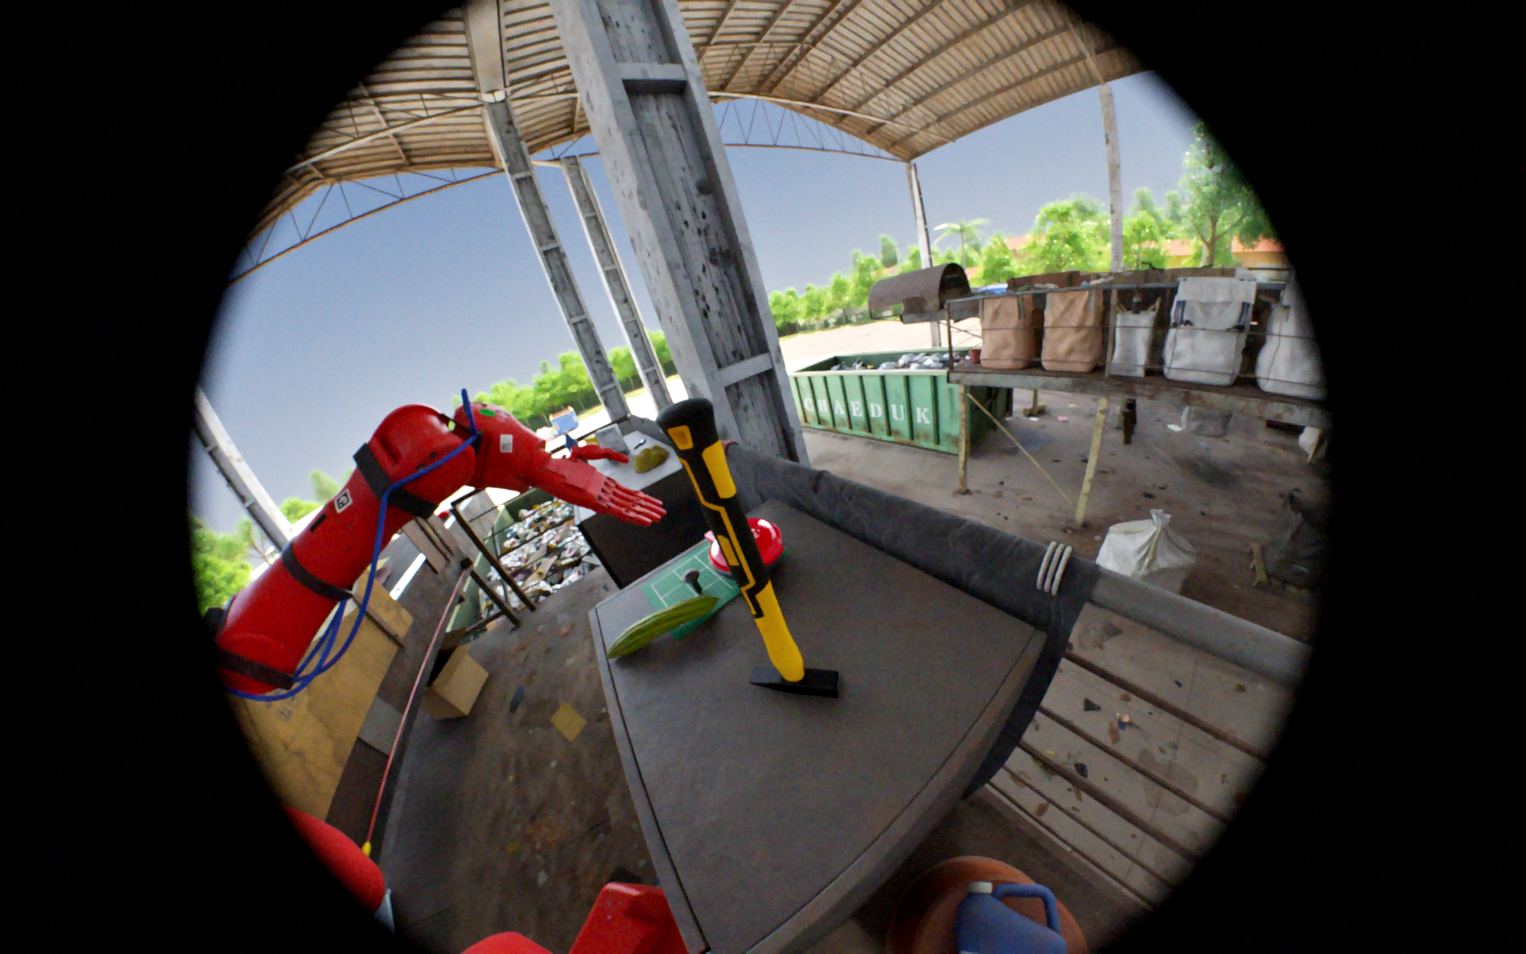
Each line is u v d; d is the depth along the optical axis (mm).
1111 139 5680
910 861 657
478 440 322
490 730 1350
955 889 436
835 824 221
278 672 176
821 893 179
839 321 48611
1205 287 1710
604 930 438
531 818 948
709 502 215
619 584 1087
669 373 49574
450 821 932
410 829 886
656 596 552
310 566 204
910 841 276
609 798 999
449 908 631
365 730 628
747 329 1546
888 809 220
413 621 1107
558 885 734
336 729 534
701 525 1204
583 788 1045
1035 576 313
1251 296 1426
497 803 1007
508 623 2153
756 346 1600
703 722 336
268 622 172
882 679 325
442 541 1617
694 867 212
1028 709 379
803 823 228
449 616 1376
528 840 871
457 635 1656
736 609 479
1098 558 3039
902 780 236
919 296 5493
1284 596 1781
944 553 418
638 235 1240
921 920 412
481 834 889
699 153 1158
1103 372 2973
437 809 979
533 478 376
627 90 908
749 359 1511
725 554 240
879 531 518
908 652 342
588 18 674
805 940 207
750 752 295
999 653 302
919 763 243
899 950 424
